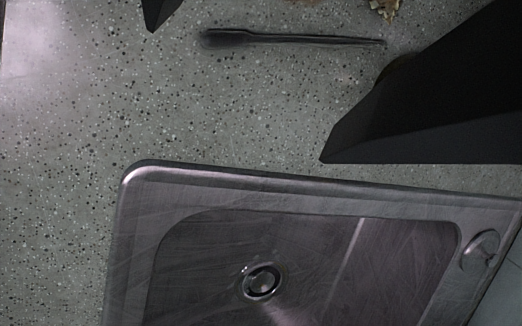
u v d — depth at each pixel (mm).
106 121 289
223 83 308
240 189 348
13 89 258
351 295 664
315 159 365
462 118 54
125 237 327
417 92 67
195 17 281
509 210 506
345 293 677
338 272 690
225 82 308
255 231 593
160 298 584
